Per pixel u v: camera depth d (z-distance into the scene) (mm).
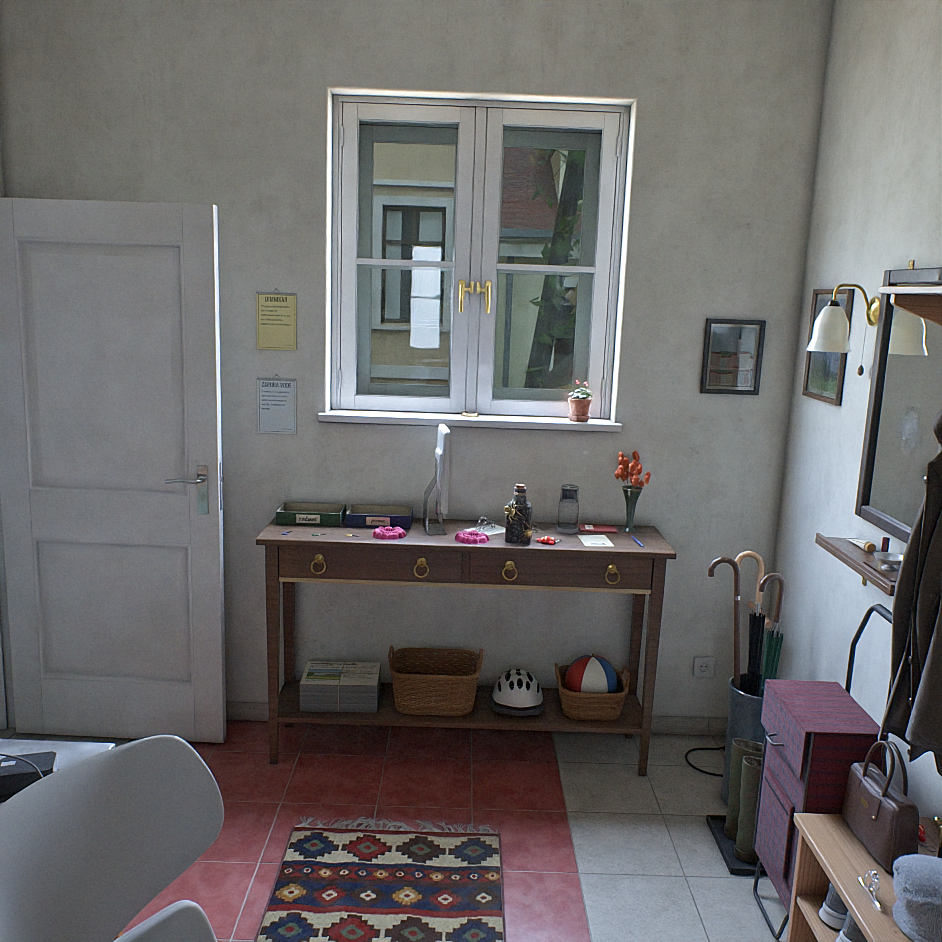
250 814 2979
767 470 3426
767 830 2554
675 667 3580
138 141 3195
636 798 3158
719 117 3180
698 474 3429
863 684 2693
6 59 3142
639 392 3368
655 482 3434
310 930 2444
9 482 3249
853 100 2910
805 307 3261
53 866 812
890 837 2043
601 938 2462
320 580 3156
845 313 2870
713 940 2470
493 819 3000
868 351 2738
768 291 3296
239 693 3601
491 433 3398
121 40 3130
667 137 3193
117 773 914
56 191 3228
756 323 3301
